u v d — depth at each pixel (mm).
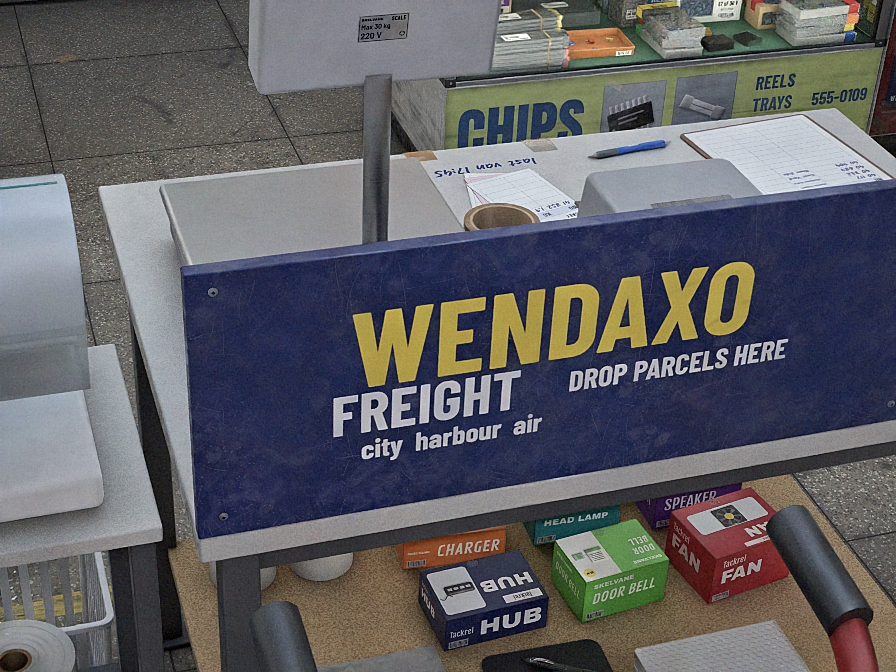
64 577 2396
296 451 1492
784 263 1555
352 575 2364
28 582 2379
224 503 1499
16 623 1837
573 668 2200
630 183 1820
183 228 1858
